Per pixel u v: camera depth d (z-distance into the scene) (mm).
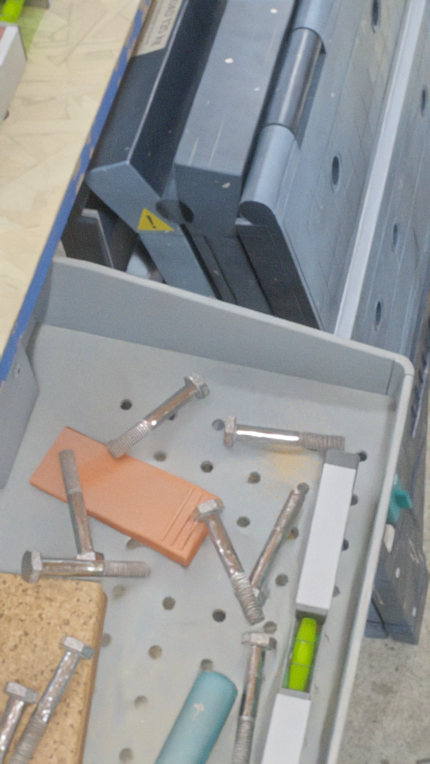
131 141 672
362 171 822
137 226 722
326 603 570
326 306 759
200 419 668
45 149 625
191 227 708
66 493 633
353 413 666
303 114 696
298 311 737
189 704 569
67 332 699
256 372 681
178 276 765
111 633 609
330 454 608
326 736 580
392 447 606
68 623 583
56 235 610
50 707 553
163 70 698
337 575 620
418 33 965
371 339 887
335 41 732
